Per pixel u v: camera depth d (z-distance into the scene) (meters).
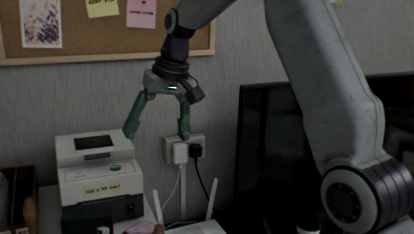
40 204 0.993
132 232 0.822
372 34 1.349
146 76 0.726
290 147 1.153
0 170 1.004
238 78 1.220
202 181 1.301
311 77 0.451
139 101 0.732
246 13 1.158
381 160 0.433
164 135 1.195
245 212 1.175
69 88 1.048
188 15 0.642
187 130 0.805
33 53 0.978
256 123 1.082
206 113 1.221
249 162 1.118
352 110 0.412
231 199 1.369
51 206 0.986
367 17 1.318
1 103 1.001
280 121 1.109
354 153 0.420
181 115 0.793
